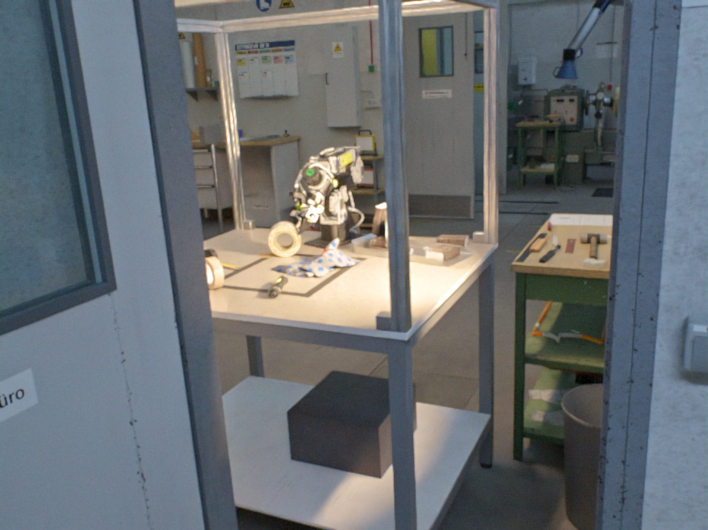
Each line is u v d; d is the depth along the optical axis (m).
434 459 2.246
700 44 0.844
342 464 2.201
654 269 0.935
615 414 1.016
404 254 1.540
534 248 2.534
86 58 1.091
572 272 2.324
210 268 1.974
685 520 1.022
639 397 0.994
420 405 2.613
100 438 1.183
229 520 1.631
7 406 1.014
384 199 6.790
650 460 1.019
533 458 2.639
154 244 1.263
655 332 0.959
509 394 3.163
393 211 1.527
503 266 5.185
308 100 6.841
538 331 2.733
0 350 0.997
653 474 1.024
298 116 6.939
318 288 1.961
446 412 2.549
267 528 2.314
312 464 2.256
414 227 6.637
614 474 1.044
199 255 1.453
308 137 6.958
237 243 2.557
